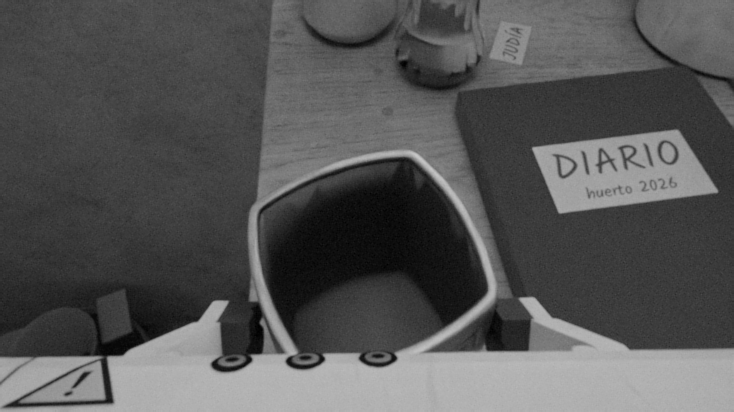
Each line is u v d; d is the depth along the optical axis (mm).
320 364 94
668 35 329
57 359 98
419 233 200
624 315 220
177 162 643
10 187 665
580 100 295
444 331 126
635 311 221
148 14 453
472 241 141
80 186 674
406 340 230
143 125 579
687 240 241
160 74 515
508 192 259
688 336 214
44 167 634
